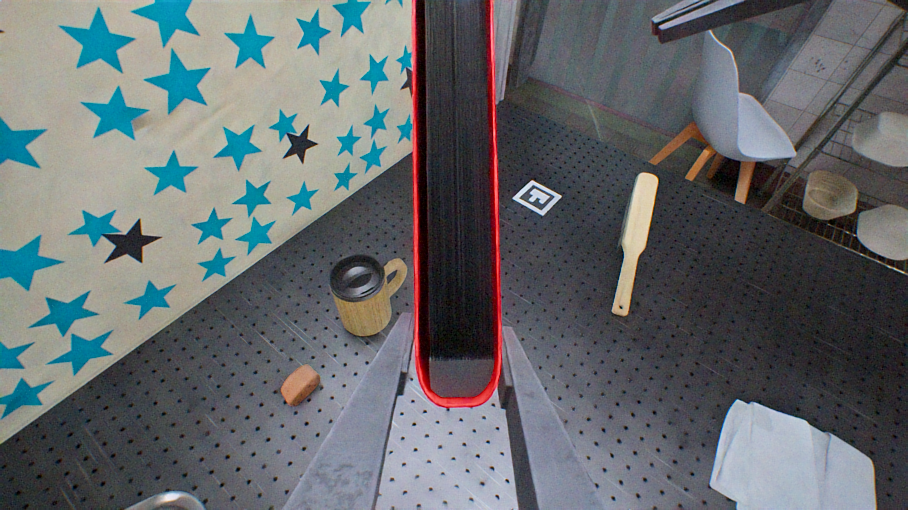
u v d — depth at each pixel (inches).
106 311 24.88
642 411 26.02
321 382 26.61
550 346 28.63
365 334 28.54
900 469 24.33
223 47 22.63
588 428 25.29
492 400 26.19
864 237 69.04
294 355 27.70
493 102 5.22
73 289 22.78
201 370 26.88
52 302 22.27
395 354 4.91
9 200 18.72
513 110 46.58
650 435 25.14
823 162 79.81
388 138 37.60
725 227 36.17
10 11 15.92
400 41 32.78
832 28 68.02
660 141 99.81
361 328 27.88
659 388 26.98
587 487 3.54
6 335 21.33
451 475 23.48
